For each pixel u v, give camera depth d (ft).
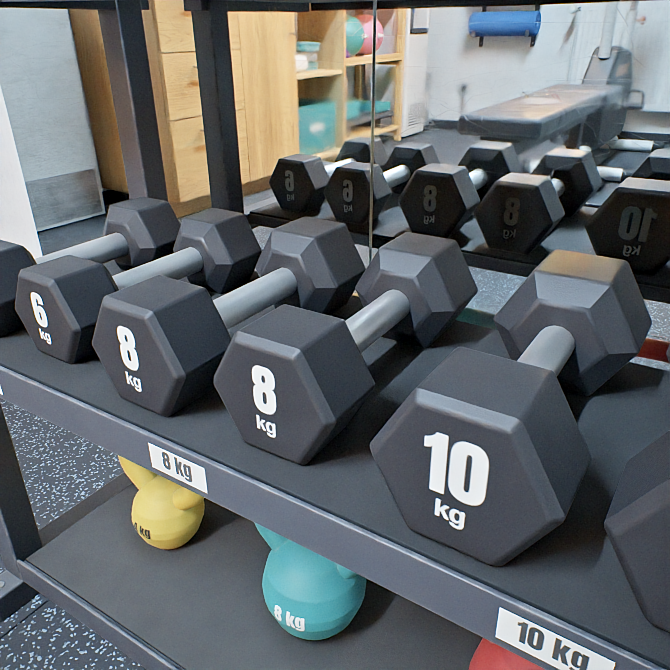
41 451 3.922
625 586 1.178
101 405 1.747
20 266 2.097
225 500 1.517
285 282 2.069
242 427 1.537
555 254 1.805
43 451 3.921
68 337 1.875
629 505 1.042
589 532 1.299
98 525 2.996
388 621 2.501
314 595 2.254
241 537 2.912
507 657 1.912
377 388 1.812
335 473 1.473
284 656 2.370
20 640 2.736
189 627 2.488
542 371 1.206
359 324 1.729
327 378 1.395
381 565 1.289
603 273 1.666
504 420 1.071
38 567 2.775
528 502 1.093
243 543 2.879
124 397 1.740
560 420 1.173
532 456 1.069
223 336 1.686
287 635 2.450
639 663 1.028
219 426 1.649
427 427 1.152
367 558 1.305
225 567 2.755
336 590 2.274
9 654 2.678
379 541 1.265
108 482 3.304
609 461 1.506
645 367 1.907
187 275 2.342
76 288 1.873
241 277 2.491
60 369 1.932
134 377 1.670
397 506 1.286
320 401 1.370
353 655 2.371
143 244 2.518
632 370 1.892
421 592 1.253
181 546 2.868
